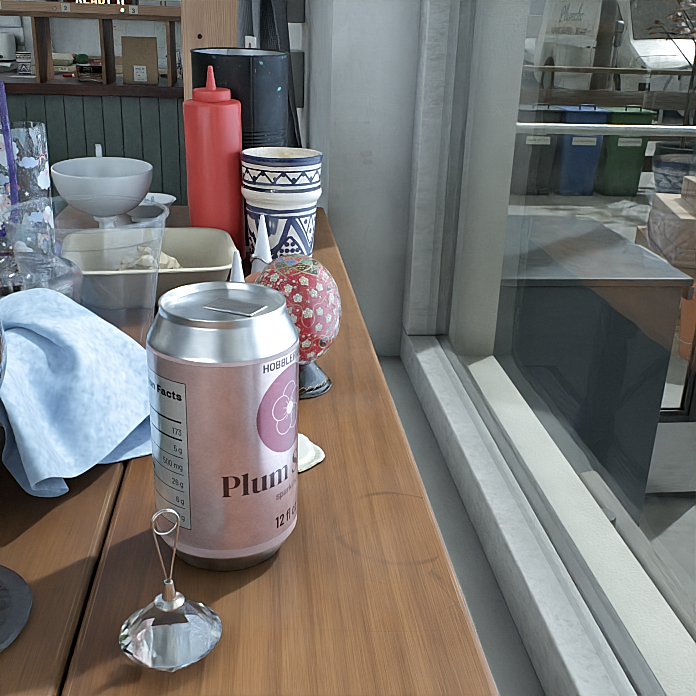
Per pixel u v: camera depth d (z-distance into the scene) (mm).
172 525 375
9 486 447
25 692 313
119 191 825
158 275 699
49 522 417
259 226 742
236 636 345
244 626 351
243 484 362
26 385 445
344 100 1095
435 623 356
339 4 1052
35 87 4067
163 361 347
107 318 696
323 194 1221
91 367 461
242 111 846
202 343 340
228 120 802
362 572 387
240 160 830
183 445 356
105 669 325
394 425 529
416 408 1068
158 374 352
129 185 829
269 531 378
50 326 464
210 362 340
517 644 667
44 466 406
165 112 4216
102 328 489
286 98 880
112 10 3990
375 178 1136
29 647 335
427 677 327
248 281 670
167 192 4360
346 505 440
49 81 4198
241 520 368
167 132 4252
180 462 360
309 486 457
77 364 455
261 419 355
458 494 877
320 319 540
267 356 347
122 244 813
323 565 391
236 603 364
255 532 373
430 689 321
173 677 322
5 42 5812
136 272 685
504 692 619
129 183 827
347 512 434
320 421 531
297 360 369
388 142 1120
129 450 485
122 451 484
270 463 366
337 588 376
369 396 569
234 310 357
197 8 2818
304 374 566
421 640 346
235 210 839
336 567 390
